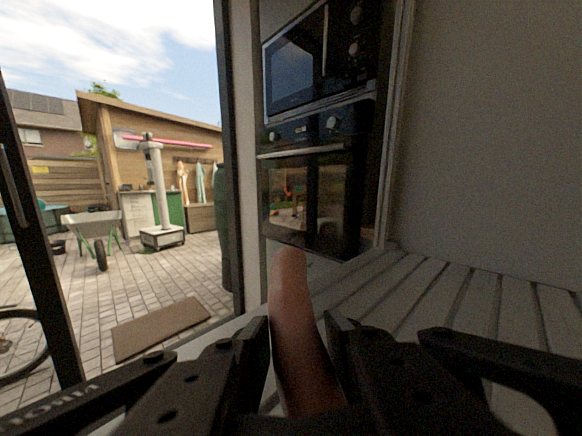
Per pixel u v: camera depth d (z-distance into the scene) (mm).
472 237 442
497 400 182
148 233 3002
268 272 1248
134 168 3541
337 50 723
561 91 334
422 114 476
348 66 703
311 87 824
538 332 277
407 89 491
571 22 319
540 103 351
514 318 287
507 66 372
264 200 1125
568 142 336
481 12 386
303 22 806
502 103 383
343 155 737
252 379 66
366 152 710
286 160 952
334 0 704
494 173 403
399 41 470
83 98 2946
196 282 2133
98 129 4128
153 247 2995
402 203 536
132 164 3514
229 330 266
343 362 66
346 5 678
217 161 4548
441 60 438
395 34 468
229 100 1225
